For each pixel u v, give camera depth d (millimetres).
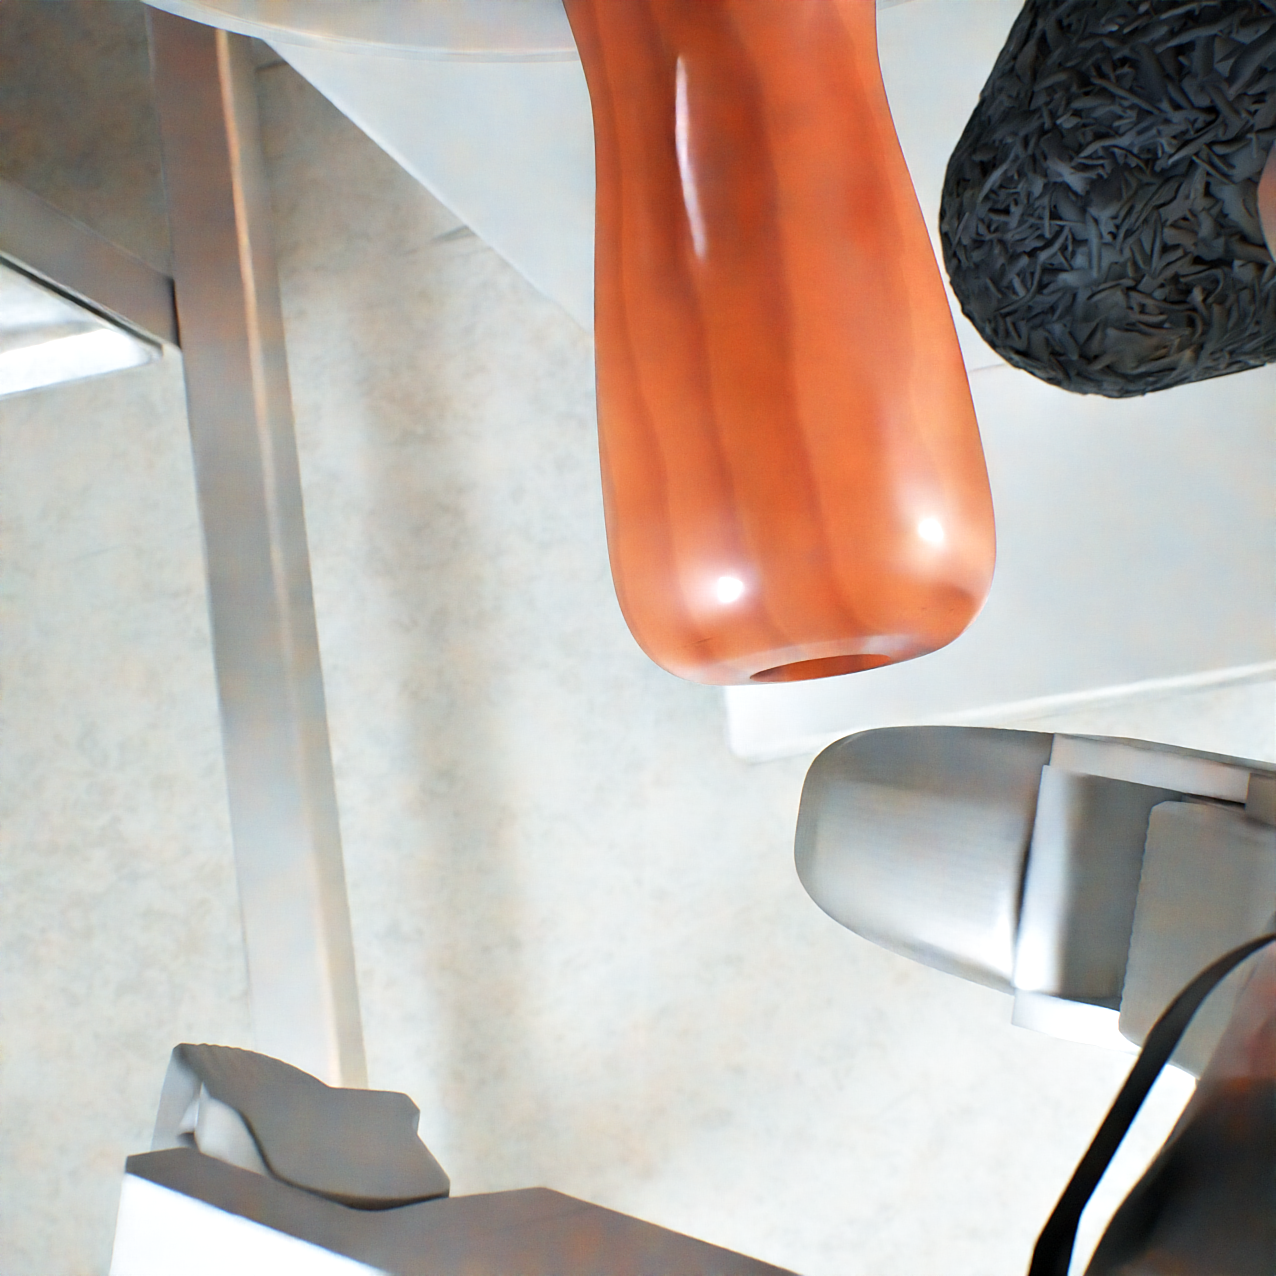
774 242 171
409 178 764
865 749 224
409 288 760
